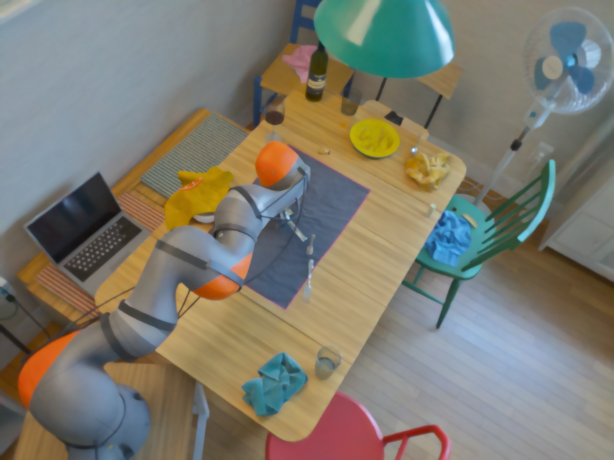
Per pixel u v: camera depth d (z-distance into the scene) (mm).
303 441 1711
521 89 2435
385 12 951
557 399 2359
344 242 1786
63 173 1859
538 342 2500
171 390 1546
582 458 2232
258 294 1646
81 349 1138
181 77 2190
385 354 2377
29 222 1727
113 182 2158
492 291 2620
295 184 1406
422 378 2338
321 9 1038
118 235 1977
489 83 2504
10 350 2128
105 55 1735
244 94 2792
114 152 2057
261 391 1437
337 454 1703
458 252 2171
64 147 1794
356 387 2281
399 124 2525
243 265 1280
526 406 2325
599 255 2578
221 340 1554
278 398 1437
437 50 994
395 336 2430
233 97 2698
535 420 2296
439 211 1908
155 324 1165
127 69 1867
